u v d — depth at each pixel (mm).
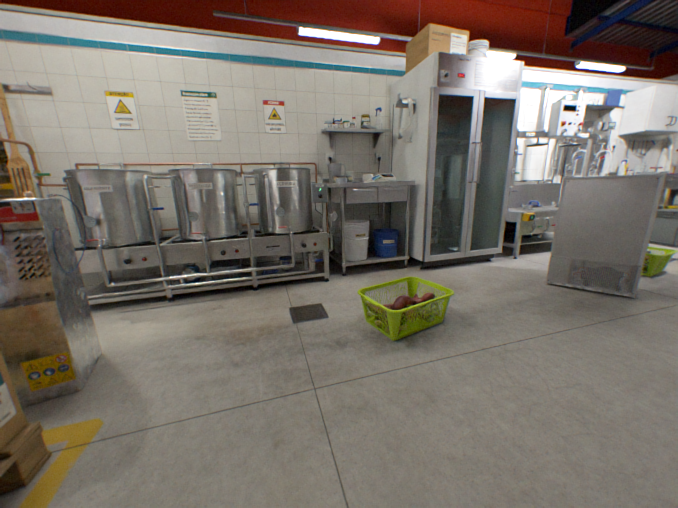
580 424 914
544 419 936
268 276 2173
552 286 2107
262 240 2144
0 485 761
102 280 2502
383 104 2875
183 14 4544
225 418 980
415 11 5580
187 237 2062
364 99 2808
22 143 1735
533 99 3389
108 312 1900
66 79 2134
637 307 1725
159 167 2433
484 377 1144
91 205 1813
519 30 6328
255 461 822
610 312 1671
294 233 2250
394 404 1017
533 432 889
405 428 916
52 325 1062
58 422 992
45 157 2201
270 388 1120
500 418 945
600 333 1447
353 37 3801
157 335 1569
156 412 1019
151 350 1421
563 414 954
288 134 2675
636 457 803
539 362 1229
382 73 2801
